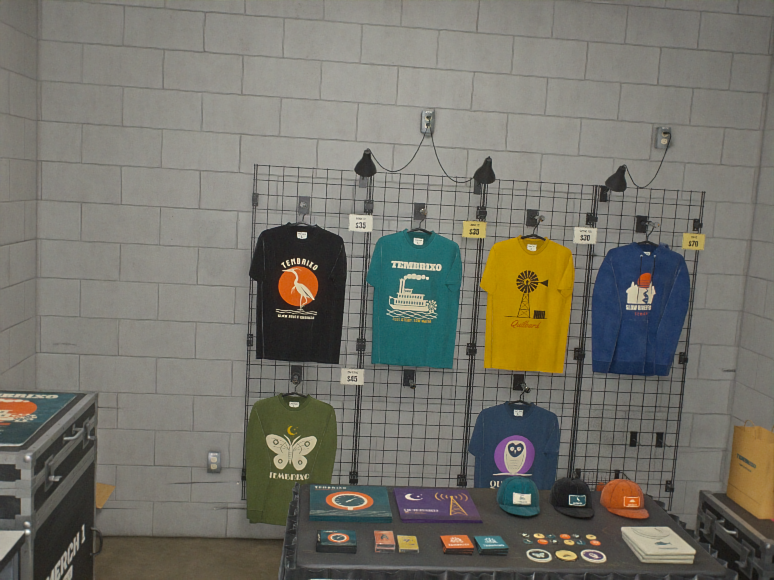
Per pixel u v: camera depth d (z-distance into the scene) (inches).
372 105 171.43
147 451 177.03
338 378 178.46
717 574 112.97
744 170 179.98
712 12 174.85
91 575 132.24
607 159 177.11
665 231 180.29
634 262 172.85
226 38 167.22
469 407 179.61
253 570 166.83
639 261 172.77
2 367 153.90
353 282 175.98
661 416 185.88
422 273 171.42
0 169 148.34
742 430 143.31
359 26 169.11
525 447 178.21
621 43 174.09
